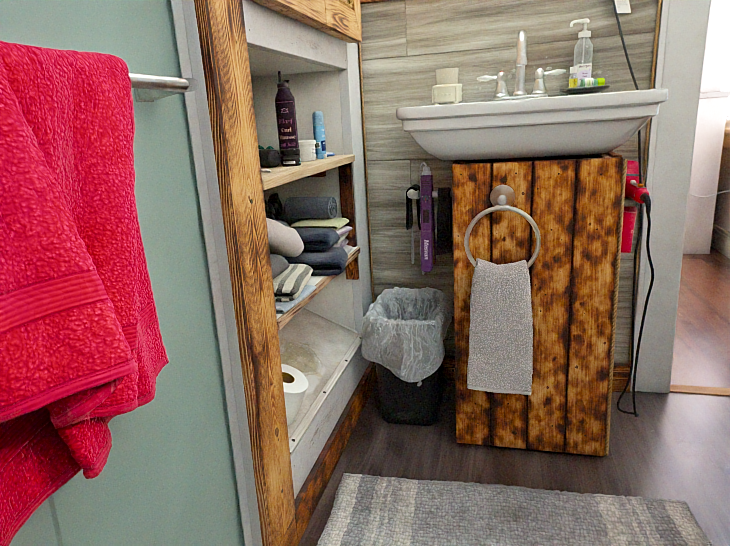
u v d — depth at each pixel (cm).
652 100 116.3
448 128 128.5
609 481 137.4
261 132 173.0
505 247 137.0
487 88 165.9
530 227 134.9
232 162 90.0
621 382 178.0
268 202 172.0
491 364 138.6
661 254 166.3
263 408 102.6
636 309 171.9
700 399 172.6
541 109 121.5
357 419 169.5
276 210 166.5
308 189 174.3
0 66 43.8
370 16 168.4
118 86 57.2
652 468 141.5
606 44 155.6
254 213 98.0
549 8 156.6
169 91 73.4
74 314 44.9
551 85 161.6
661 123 157.2
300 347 161.6
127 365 46.8
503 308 133.4
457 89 158.6
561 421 145.7
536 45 159.8
